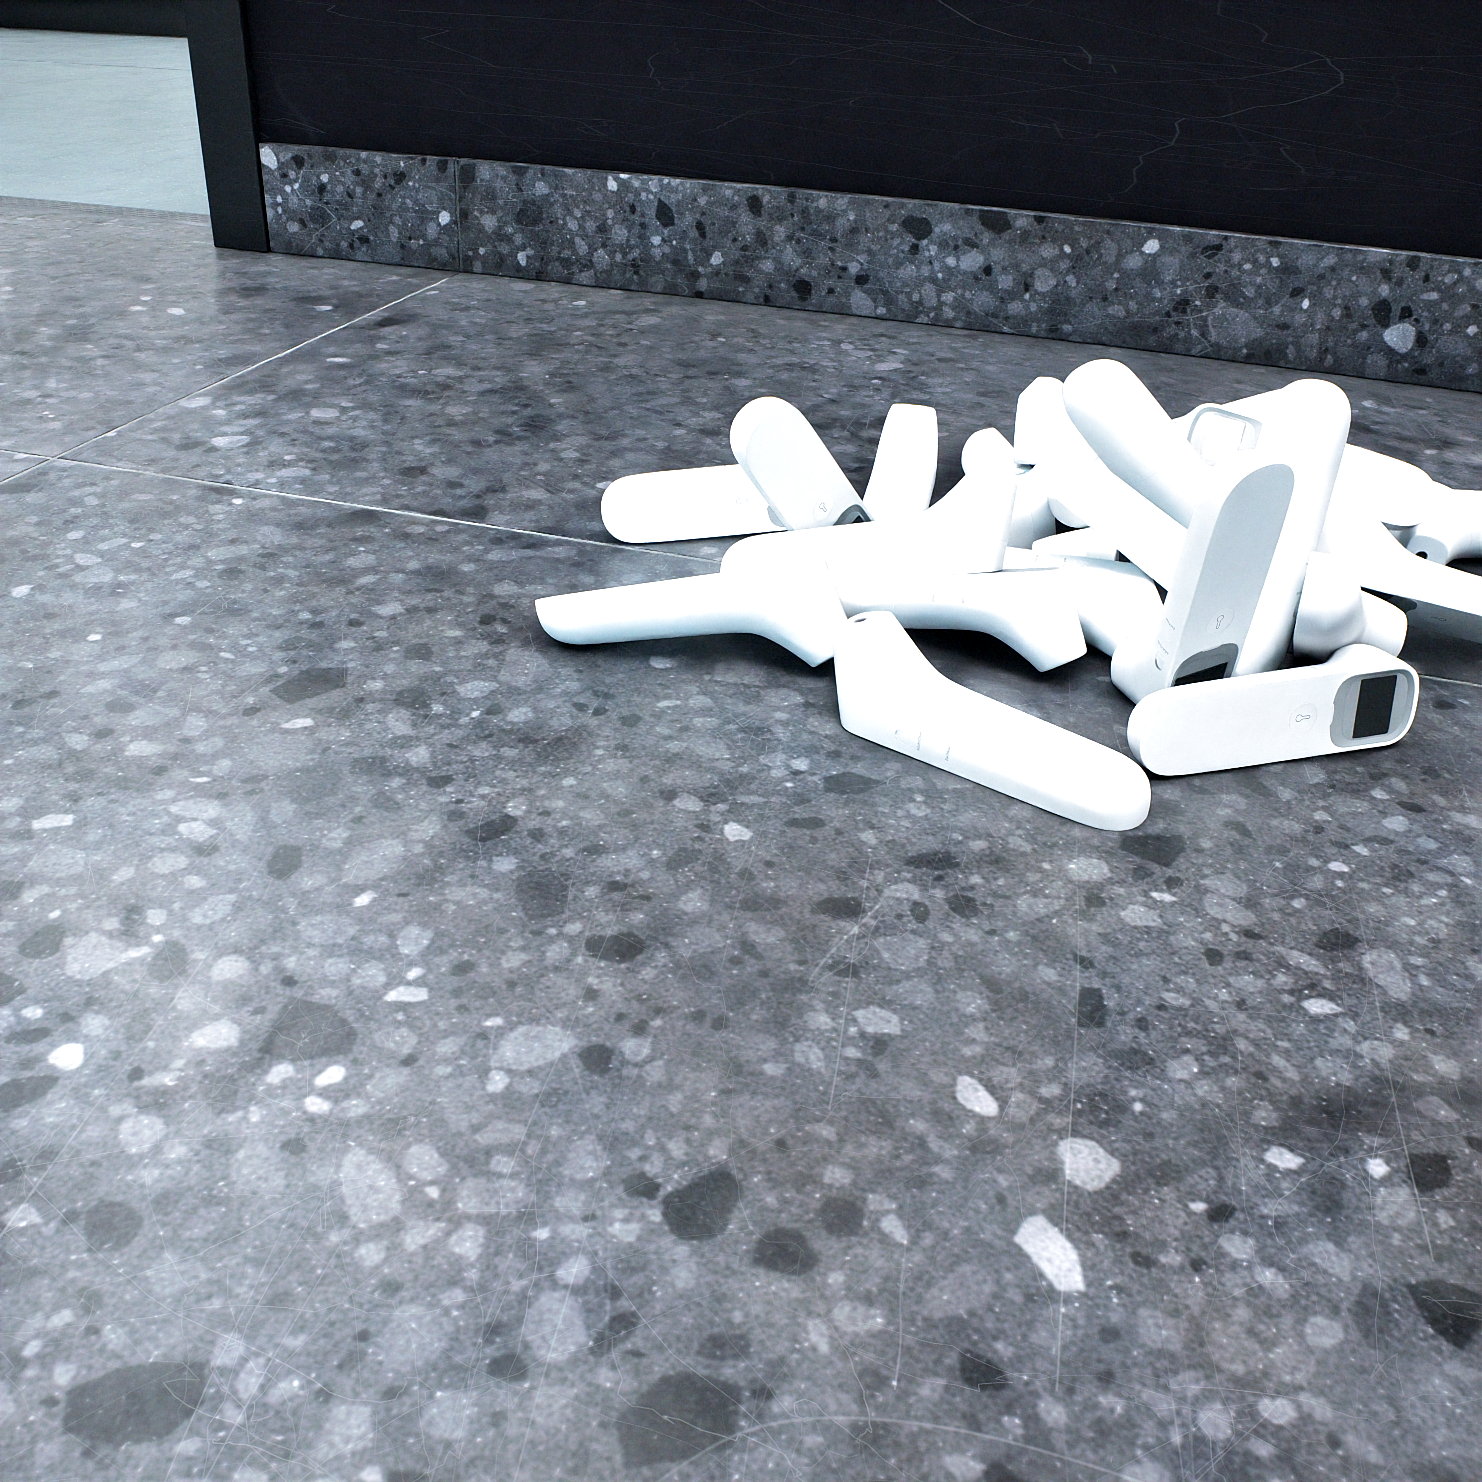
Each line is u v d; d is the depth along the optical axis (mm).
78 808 528
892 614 594
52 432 888
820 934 482
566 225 1254
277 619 672
